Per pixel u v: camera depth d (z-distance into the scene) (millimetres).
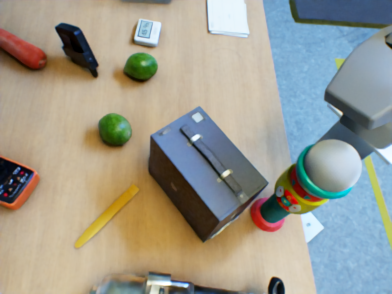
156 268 506
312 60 1934
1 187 505
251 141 629
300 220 570
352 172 357
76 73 649
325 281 1378
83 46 592
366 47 356
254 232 551
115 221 530
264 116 659
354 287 1383
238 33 748
